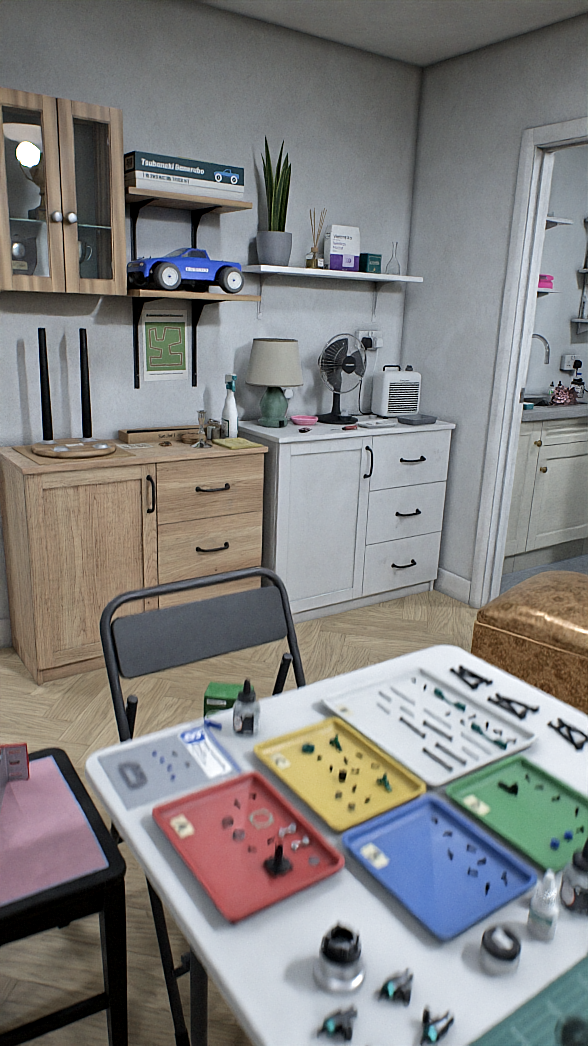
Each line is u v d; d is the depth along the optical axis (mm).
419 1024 660
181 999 1478
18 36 2424
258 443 3050
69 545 2570
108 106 2638
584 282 4394
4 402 2701
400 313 3657
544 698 1235
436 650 1396
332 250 3186
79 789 1408
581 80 2722
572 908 781
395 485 3341
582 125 2730
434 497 3509
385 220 3459
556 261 4212
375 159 3339
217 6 2750
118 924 1233
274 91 2980
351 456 3158
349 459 3156
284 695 1213
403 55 3201
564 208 4136
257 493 2956
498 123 3051
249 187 3028
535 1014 670
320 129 3142
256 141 2992
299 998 681
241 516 2941
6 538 2766
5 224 2317
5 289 2366
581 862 773
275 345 2985
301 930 756
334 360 3191
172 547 2798
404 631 3227
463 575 3565
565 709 1203
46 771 1456
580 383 4276
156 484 2694
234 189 2741
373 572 3406
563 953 740
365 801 951
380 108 3284
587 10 2650
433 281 3472
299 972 707
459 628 3280
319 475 3085
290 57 2981
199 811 922
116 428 2973
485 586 3473
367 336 3533
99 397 2899
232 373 3209
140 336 2930
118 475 2598
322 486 3110
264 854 853
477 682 1267
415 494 3430
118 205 2498
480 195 3178
